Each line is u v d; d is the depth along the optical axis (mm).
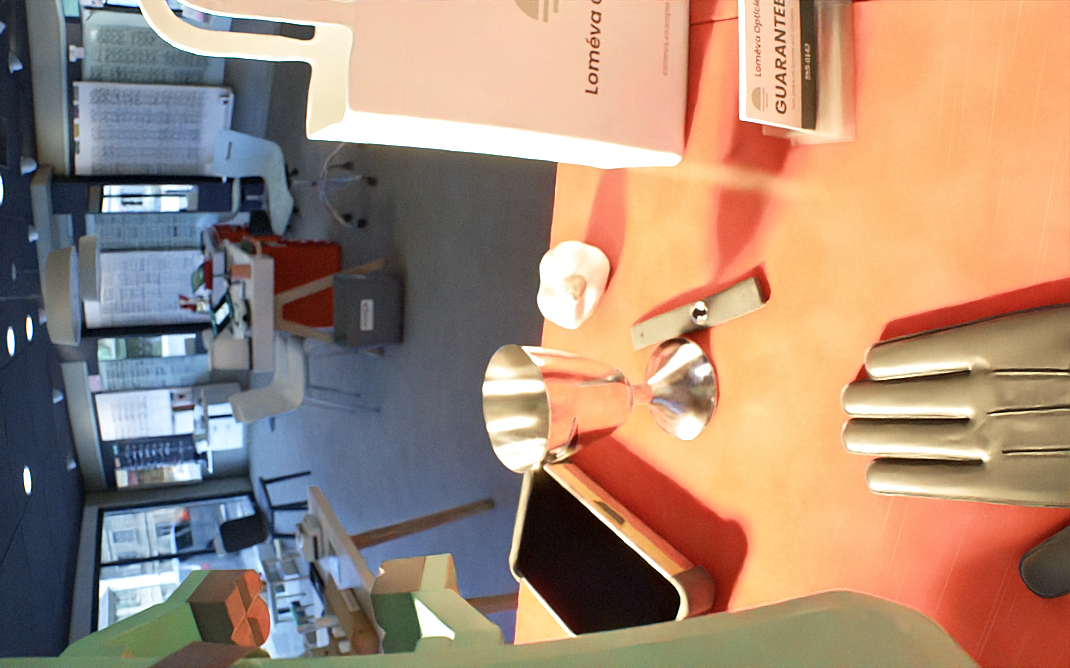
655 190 490
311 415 5345
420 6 338
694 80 445
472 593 2895
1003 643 277
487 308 2601
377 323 3323
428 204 3038
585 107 409
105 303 6710
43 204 5480
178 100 5993
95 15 5097
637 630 84
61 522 5998
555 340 619
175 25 346
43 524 5088
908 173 316
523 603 701
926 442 305
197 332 7494
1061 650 254
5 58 4273
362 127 360
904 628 71
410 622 118
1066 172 246
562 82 396
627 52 418
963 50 279
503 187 2440
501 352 421
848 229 353
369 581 1767
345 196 4184
